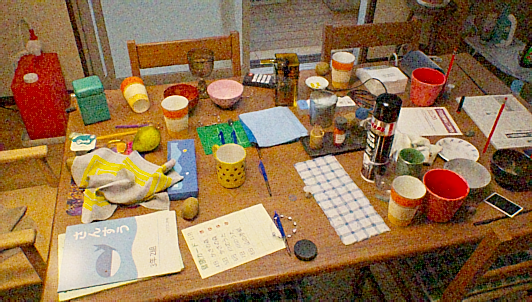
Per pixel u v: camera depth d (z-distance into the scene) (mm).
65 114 2518
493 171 1216
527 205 1184
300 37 3475
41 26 2475
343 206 1164
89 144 1259
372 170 1213
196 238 1078
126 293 963
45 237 1299
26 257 1144
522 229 963
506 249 993
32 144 2401
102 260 1013
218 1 2660
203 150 1330
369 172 1222
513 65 2774
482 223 1128
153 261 1013
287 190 1209
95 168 1244
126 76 2815
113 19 2582
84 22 2580
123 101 1518
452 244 1089
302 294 1272
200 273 1003
